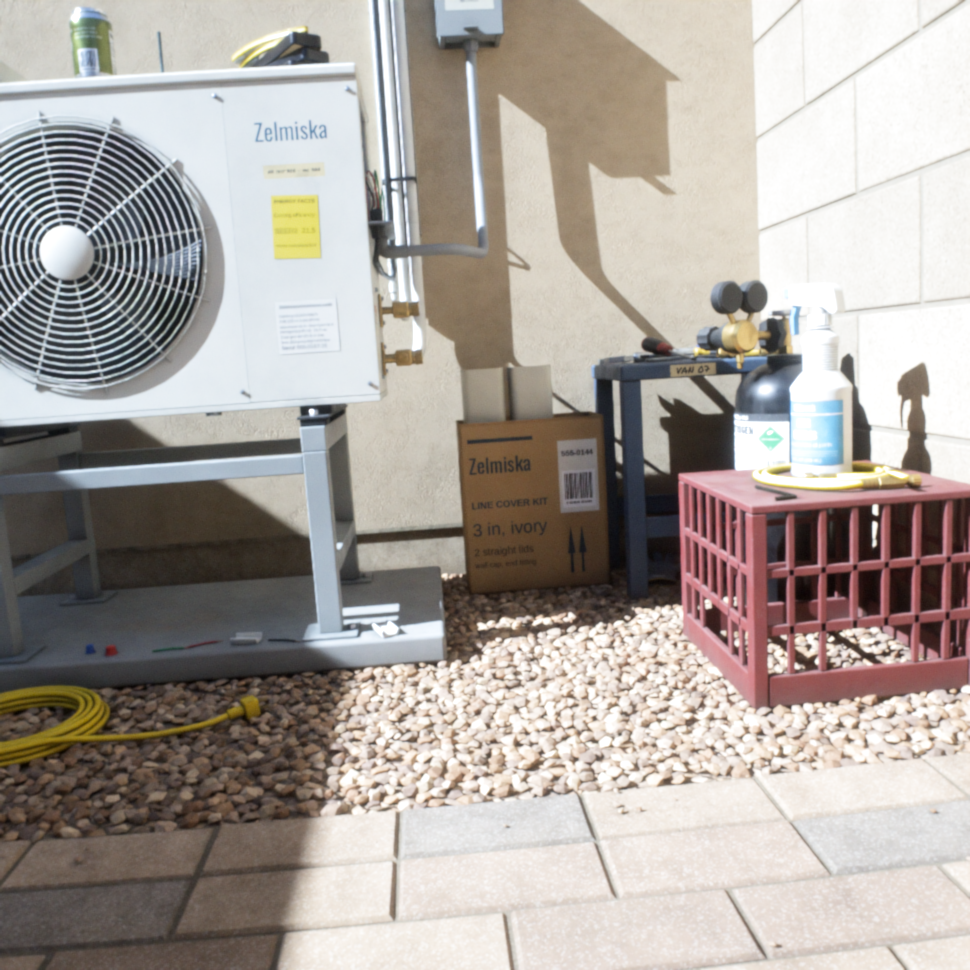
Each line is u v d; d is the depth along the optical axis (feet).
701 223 6.397
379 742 3.748
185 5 5.943
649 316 6.467
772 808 3.019
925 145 4.233
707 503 4.307
